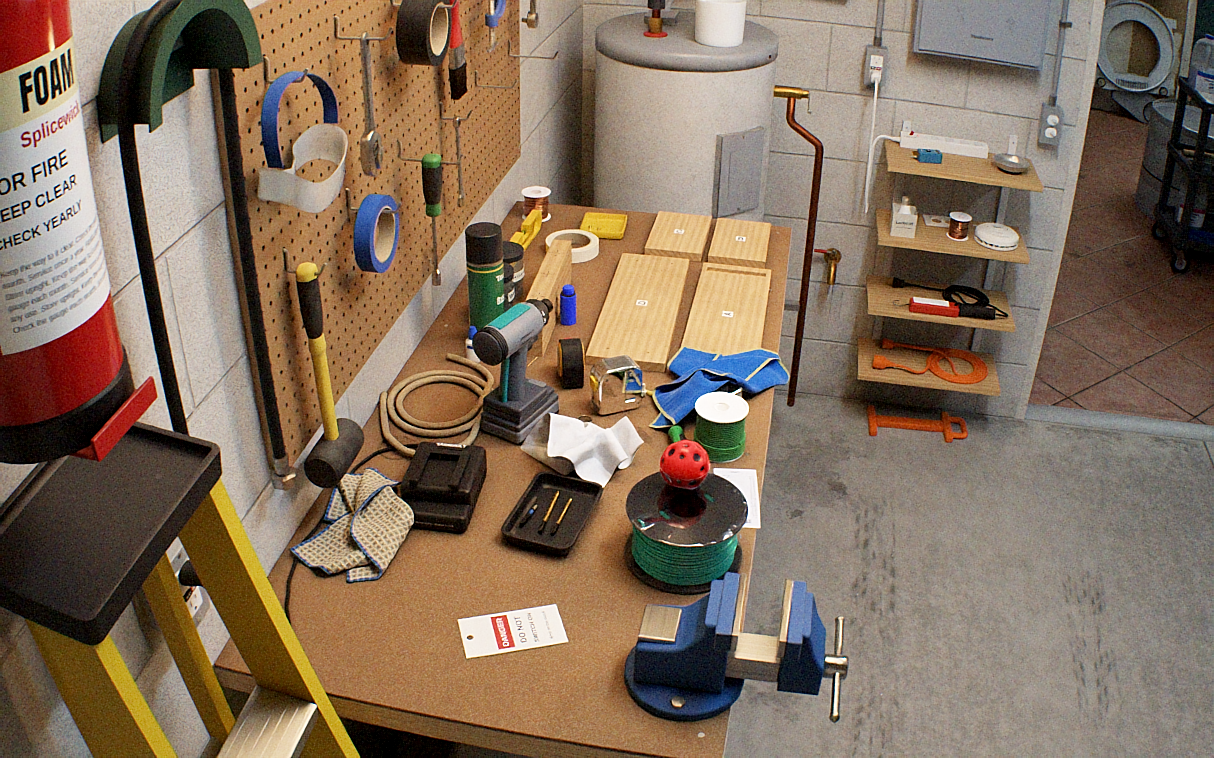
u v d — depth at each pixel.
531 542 1.468
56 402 0.698
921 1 2.689
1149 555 2.800
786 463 3.173
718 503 1.444
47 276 0.657
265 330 1.297
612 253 2.287
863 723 2.326
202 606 1.137
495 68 2.129
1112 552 2.818
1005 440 3.288
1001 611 2.631
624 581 1.434
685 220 2.397
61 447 0.711
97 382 0.726
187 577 1.074
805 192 3.143
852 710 2.361
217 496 0.961
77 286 0.685
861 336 3.353
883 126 2.990
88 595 0.781
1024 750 2.232
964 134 2.951
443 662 1.297
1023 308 3.191
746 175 2.639
